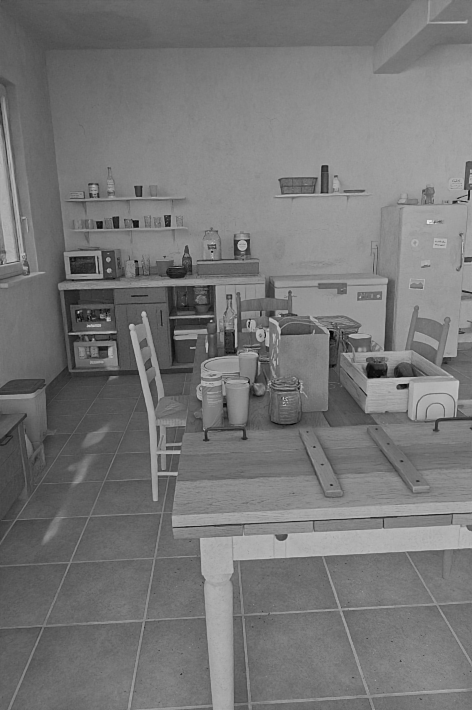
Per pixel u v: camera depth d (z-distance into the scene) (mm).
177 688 1602
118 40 4503
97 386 4626
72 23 4097
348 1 3822
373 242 5211
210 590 1231
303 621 1856
